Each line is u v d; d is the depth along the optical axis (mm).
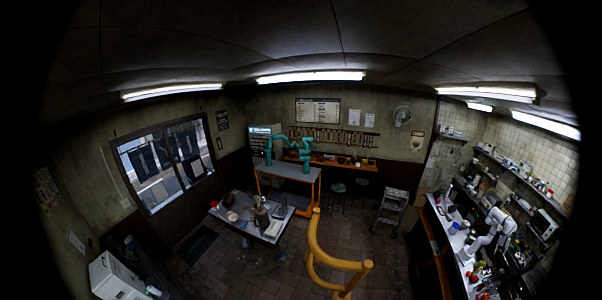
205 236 1891
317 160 2731
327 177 3084
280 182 3260
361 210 2585
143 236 1013
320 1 239
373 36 414
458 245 688
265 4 242
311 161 2693
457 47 246
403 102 2015
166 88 850
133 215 931
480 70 291
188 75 799
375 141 2447
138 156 1174
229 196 1530
